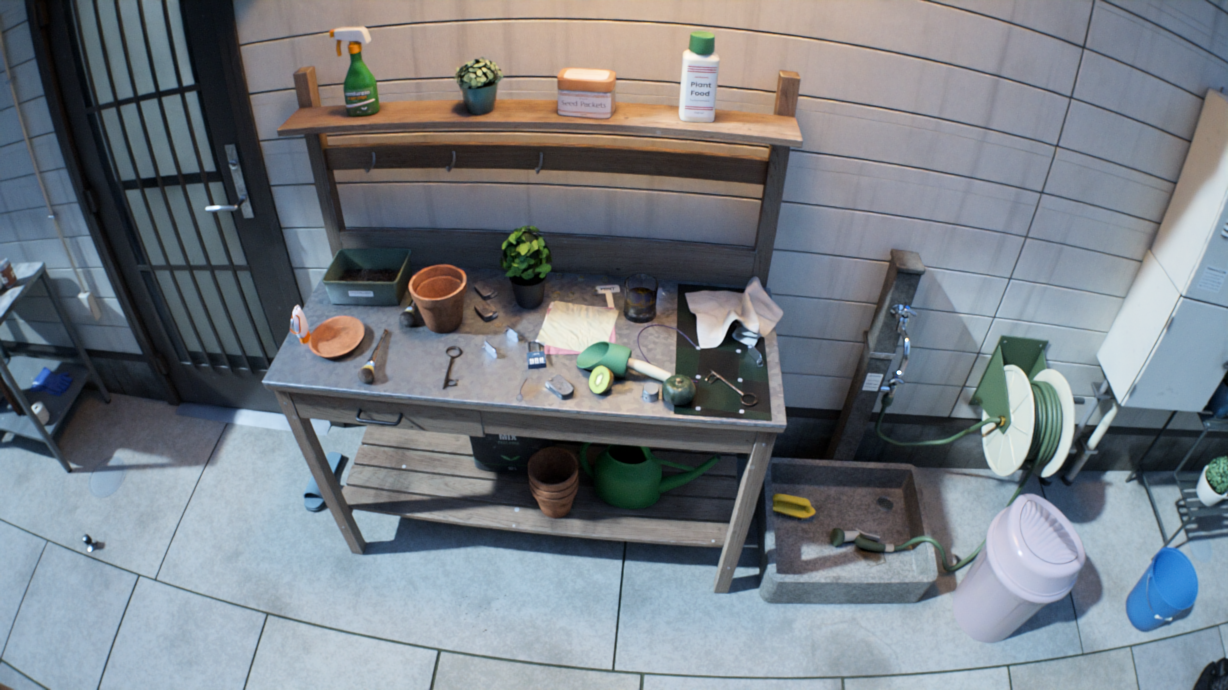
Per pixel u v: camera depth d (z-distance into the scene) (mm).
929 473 2427
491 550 2196
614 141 1675
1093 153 1485
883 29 1382
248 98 1606
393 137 1700
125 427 2482
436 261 1884
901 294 1795
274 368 1604
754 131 1431
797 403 2255
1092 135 1449
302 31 1482
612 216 1830
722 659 1936
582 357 1635
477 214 1857
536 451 2070
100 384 2500
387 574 2110
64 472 2275
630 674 1904
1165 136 1384
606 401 1552
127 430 2471
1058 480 2381
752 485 1695
